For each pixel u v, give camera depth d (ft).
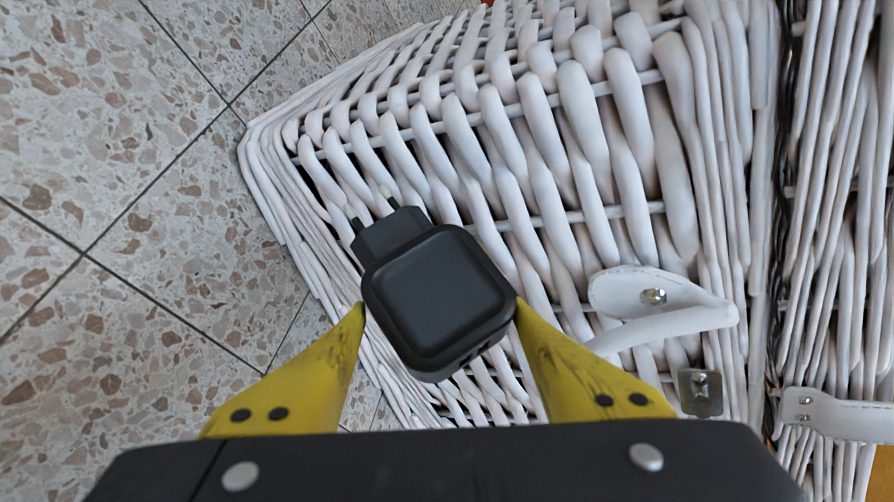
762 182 0.520
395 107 0.643
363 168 0.732
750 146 0.504
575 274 0.716
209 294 0.723
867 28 0.400
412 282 0.555
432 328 0.530
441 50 0.779
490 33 0.841
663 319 0.623
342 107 0.697
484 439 0.284
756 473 0.260
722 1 0.452
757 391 0.719
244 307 0.779
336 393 0.404
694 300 0.616
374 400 1.078
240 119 0.805
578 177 0.603
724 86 0.474
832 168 0.476
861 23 0.399
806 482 0.815
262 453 0.272
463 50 0.732
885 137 0.441
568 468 0.261
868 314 0.566
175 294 0.674
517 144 0.601
